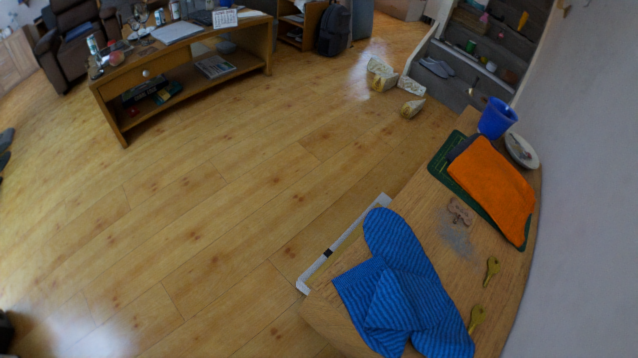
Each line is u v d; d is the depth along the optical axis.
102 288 0.618
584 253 0.163
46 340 0.373
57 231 0.684
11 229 0.570
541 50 1.129
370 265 0.255
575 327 0.110
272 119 1.300
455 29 1.582
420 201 0.325
